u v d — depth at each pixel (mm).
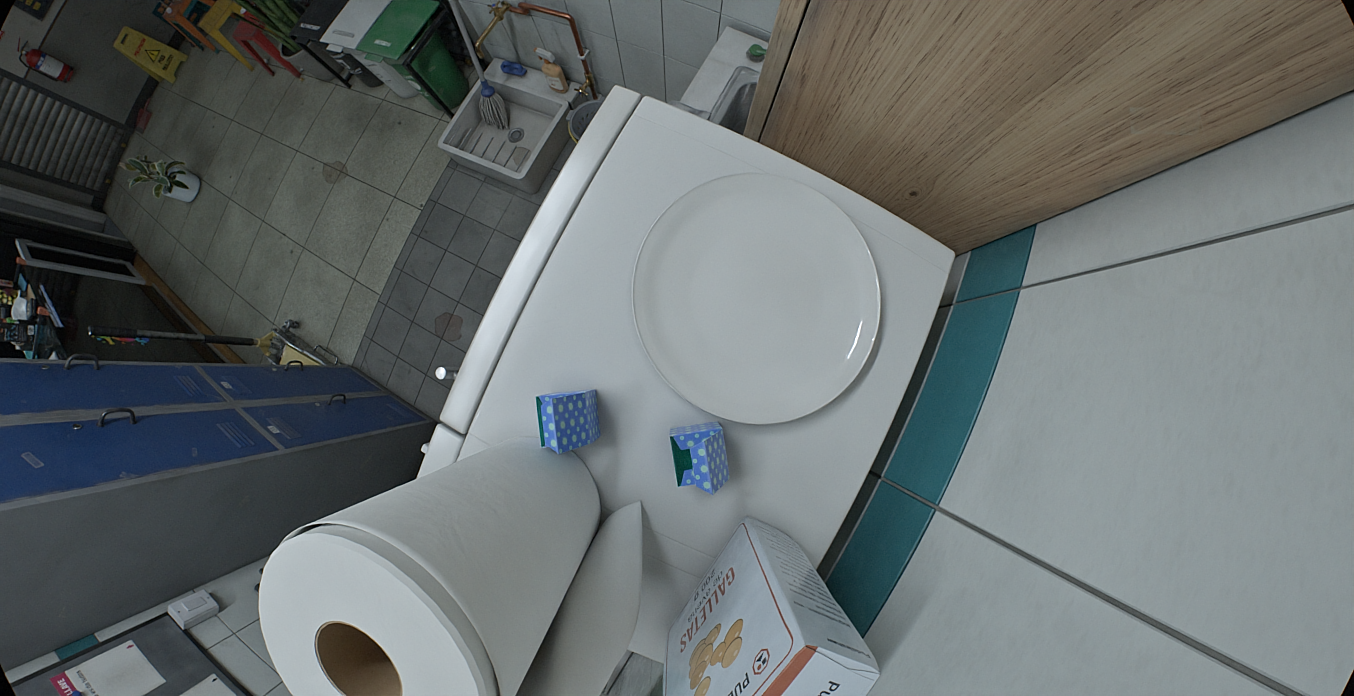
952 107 243
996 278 335
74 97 1326
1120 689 97
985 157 267
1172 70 117
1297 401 73
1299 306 78
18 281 907
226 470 744
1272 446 79
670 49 1291
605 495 329
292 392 1264
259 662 647
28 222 1034
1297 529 59
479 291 1907
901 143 309
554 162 1925
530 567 174
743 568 262
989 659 170
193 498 650
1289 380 78
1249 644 59
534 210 1924
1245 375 99
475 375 335
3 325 700
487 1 1331
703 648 236
